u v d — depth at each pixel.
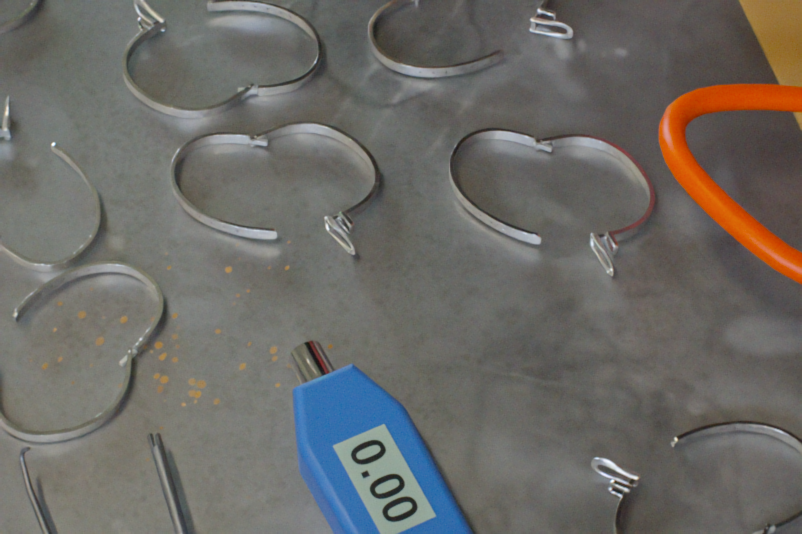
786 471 0.740
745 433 0.748
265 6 0.849
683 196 0.807
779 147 0.822
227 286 0.779
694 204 0.805
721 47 0.850
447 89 0.834
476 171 0.811
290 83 0.827
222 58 0.840
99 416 0.740
